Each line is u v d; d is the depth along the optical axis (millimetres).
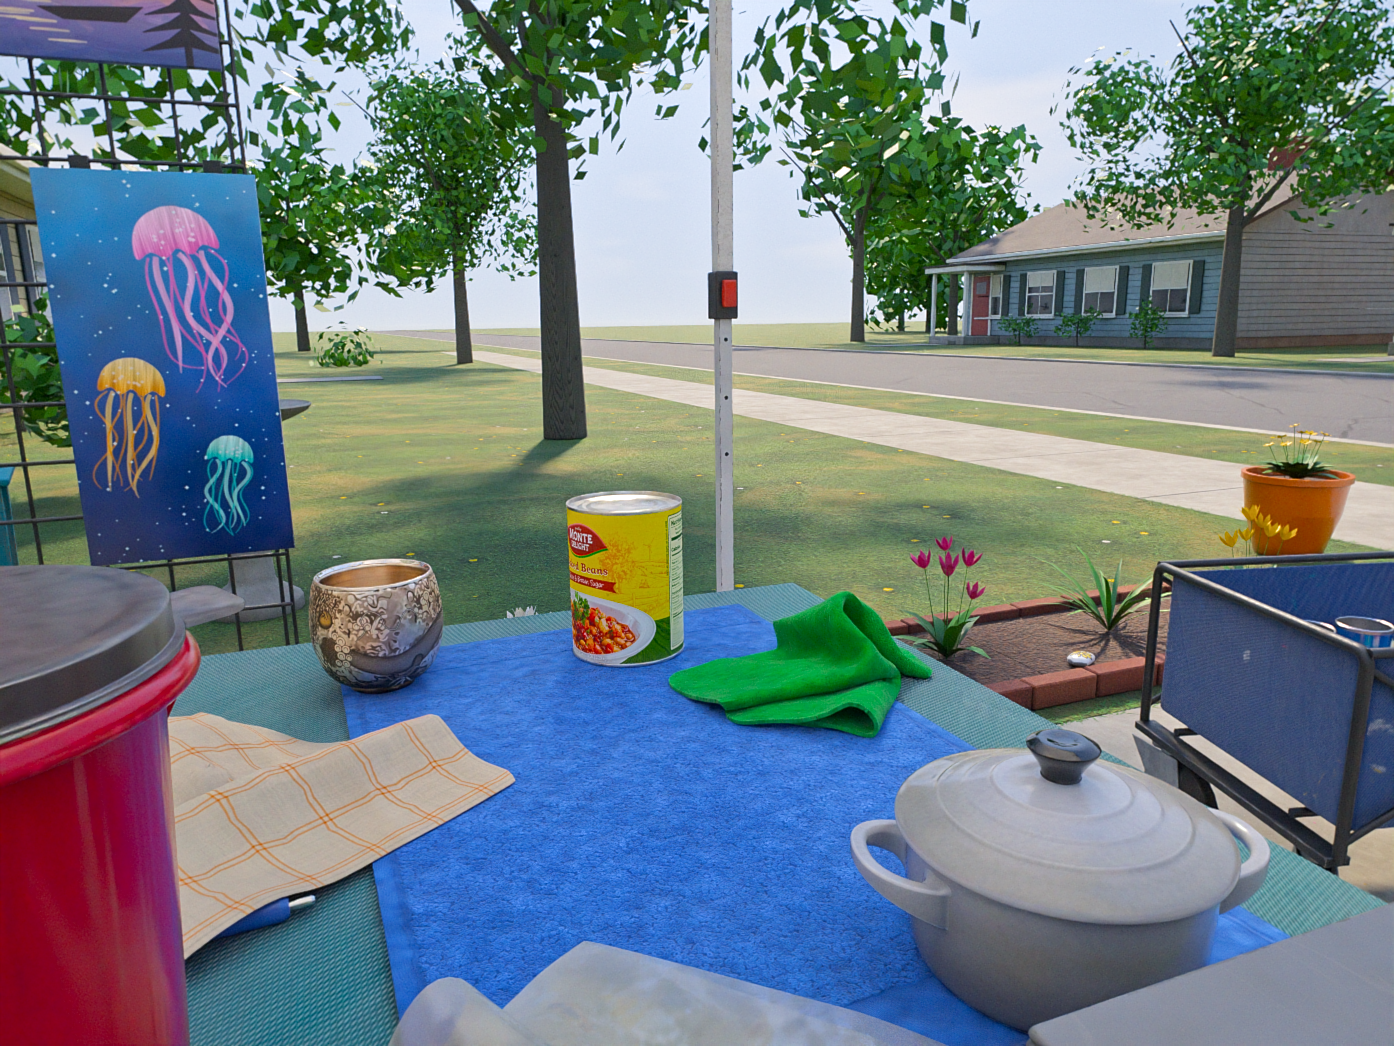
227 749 452
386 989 322
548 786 453
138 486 1268
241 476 1312
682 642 635
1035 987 282
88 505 1251
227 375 1281
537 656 630
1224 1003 183
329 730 529
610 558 592
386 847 399
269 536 1340
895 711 533
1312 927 347
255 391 1297
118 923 141
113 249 1207
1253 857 309
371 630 541
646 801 438
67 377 1215
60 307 1198
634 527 588
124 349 1232
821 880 374
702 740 500
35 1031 130
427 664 574
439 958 331
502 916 354
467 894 368
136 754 143
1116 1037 175
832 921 348
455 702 556
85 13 1148
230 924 339
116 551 1274
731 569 1728
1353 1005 182
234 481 1310
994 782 317
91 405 1231
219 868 375
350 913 364
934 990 312
